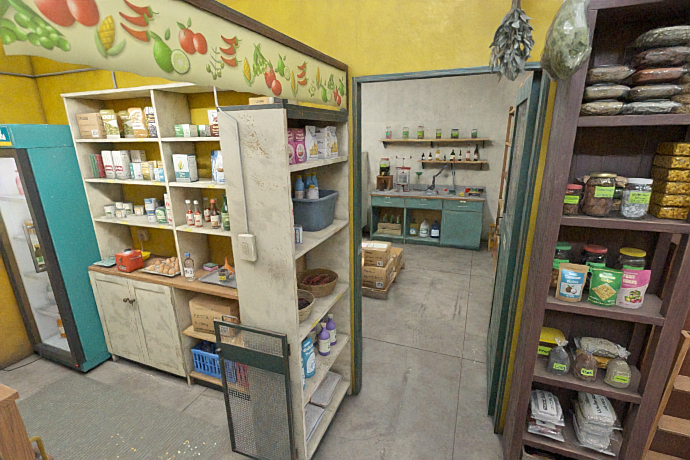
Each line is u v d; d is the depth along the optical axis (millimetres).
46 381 2618
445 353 2868
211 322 2334
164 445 2052
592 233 1566
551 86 1515
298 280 2081
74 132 2402
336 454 1980
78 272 2552
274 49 1178
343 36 1789
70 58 608
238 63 1017
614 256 1558
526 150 1728
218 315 2296
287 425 1757
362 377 2603
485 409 2283
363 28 1742
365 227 6457
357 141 1926
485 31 1551
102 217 2590
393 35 1698
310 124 1970
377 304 3711
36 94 2808
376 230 6165
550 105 1536
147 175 2301
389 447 2019
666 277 1453
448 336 3106
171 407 2346
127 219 2513
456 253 5230
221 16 926
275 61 1191
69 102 2356
